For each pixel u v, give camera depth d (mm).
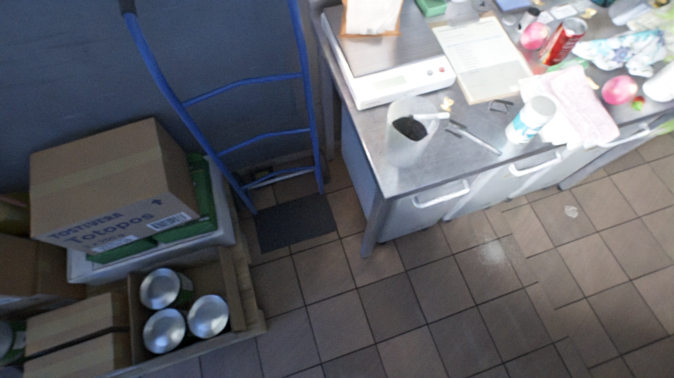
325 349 1451
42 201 990
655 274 1585
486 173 1122
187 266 1405
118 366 1131
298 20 793
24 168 1237
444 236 1662
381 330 1483
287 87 1307
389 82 850
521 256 1620
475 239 1654
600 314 1511
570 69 856
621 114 876
